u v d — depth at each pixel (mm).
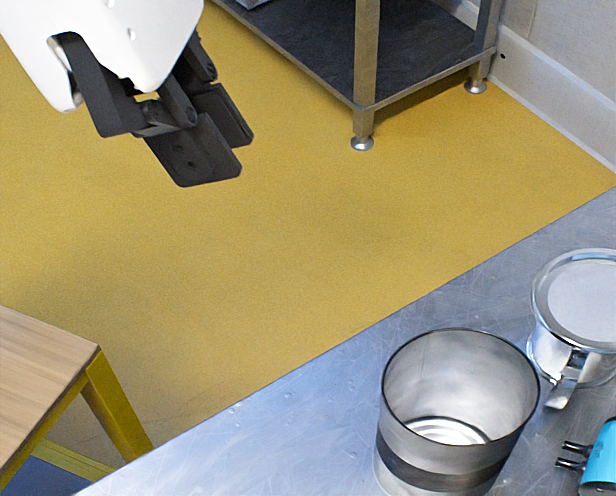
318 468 904
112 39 416
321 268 2117
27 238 2156
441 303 990
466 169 2248
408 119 2320
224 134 522
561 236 1030
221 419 928
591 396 940
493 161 2259
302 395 941
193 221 2177
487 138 2293
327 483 897
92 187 2223
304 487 895
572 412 931
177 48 459
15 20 412
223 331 2043
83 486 1620
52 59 424
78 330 2043
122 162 2258
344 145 2281
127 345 2026
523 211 2191
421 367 812
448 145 2282
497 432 882
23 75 2395
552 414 931
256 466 905
